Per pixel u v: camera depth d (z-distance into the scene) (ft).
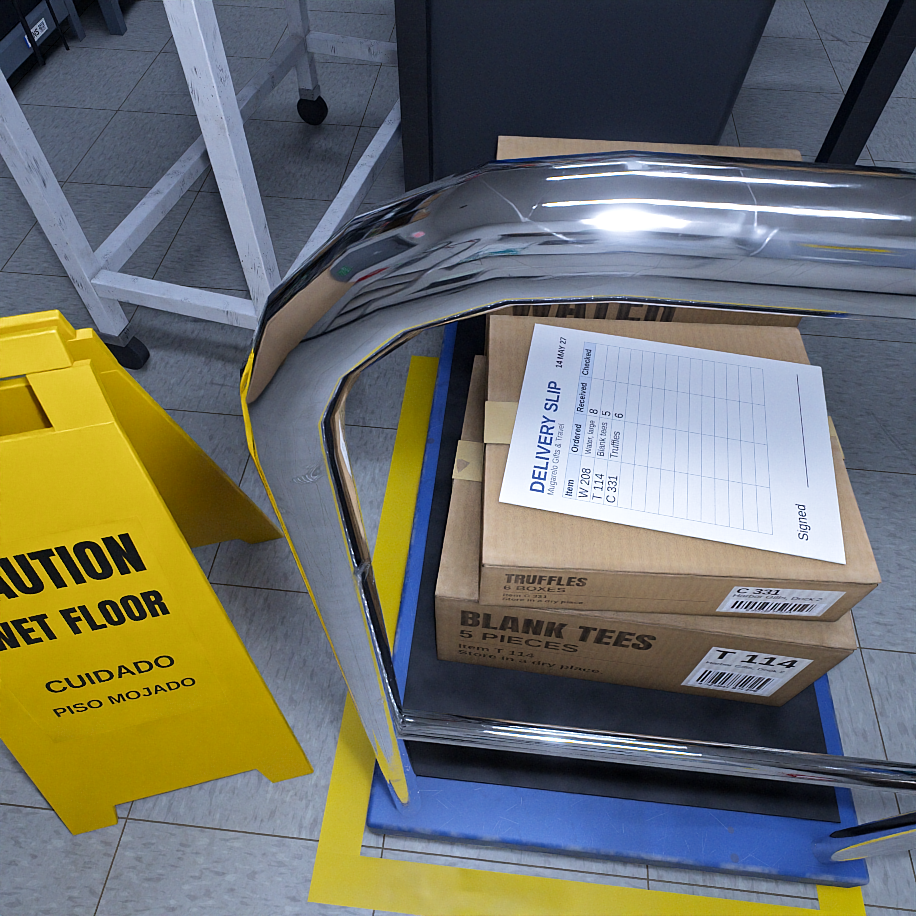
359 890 2.575
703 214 0.353
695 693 2.429
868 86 2.922
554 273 0.374
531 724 1.388
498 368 2.209
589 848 2.185
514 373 2.196
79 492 1.725
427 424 3.841
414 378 4.035
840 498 1.935
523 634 2.214
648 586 1.874
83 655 2.075
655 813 2.243
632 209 0.354
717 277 0.366
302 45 5.026
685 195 0.353
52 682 2.114
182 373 4.040
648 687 2.445
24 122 2.907
